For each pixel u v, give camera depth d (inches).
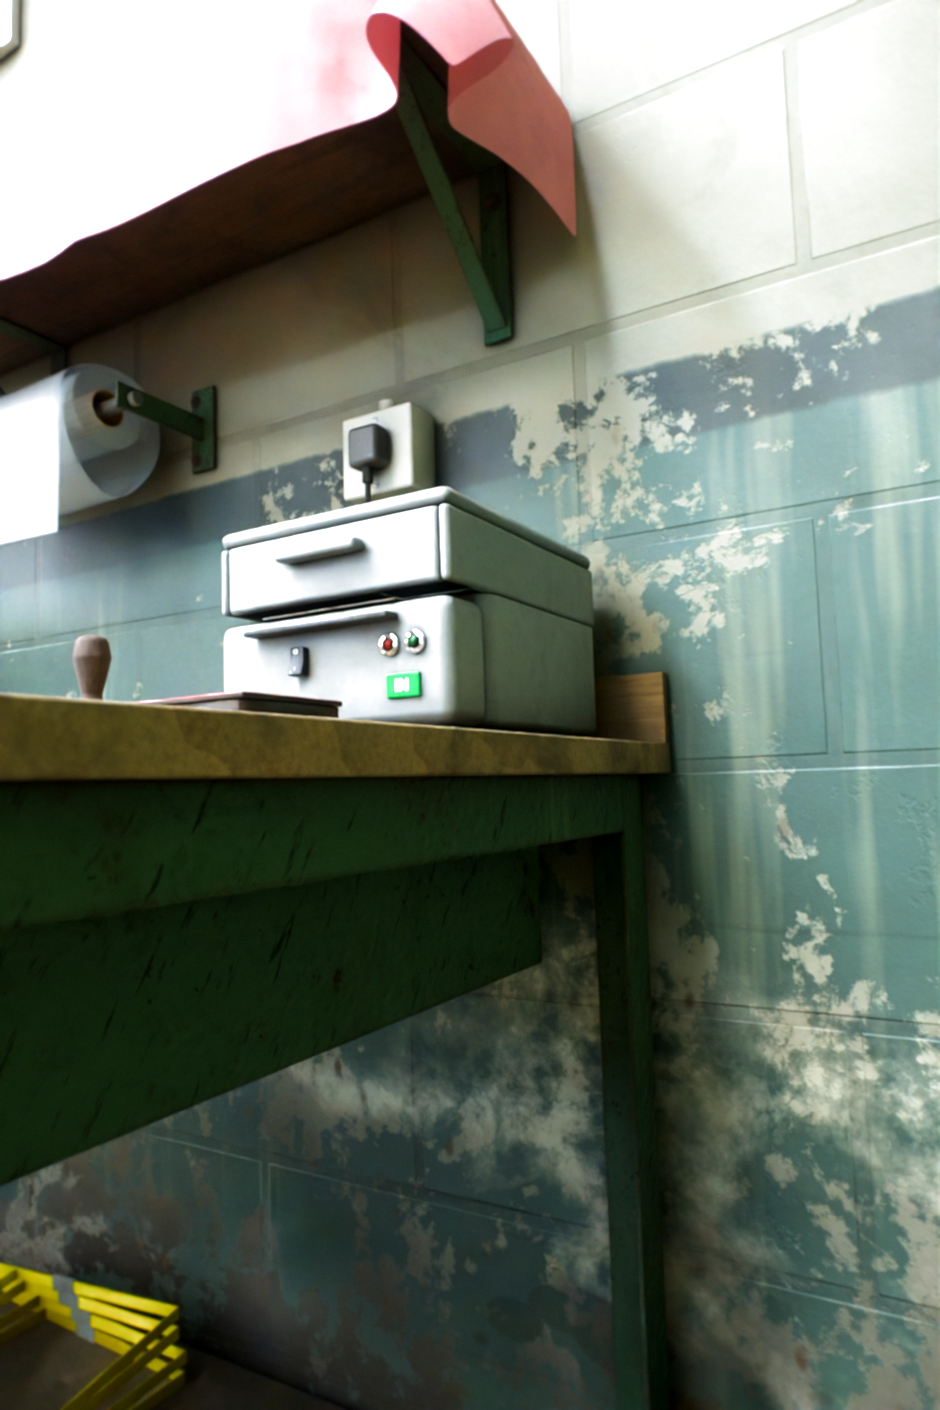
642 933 29.11
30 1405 35.06
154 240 39.29
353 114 27.06
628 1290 29.08
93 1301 38.89
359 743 15.77
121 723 11.55
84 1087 14.70
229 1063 17.39
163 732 12.11
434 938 23.75
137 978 15.72
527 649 26.06
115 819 12.30
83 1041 14.74
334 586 24.45
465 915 25.16
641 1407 28.66
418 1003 22.93
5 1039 13.62
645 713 30.36
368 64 26.82
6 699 10.24
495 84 28.31
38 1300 40.65
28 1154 13.80
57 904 11.47
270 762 13.83
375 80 26.78
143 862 12.65
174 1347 36.55
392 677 23.10
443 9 22.59
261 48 28.19
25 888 11.12
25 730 10.41
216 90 29.08
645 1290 27.28
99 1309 38.73
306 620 24.86
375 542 23.83
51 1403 35.13
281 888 18.95
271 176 35.44
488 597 24.44
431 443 35.77
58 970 14.44
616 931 29.95
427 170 31.19
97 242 39.31
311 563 24.91
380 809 17.48
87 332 46.88
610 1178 29.59
